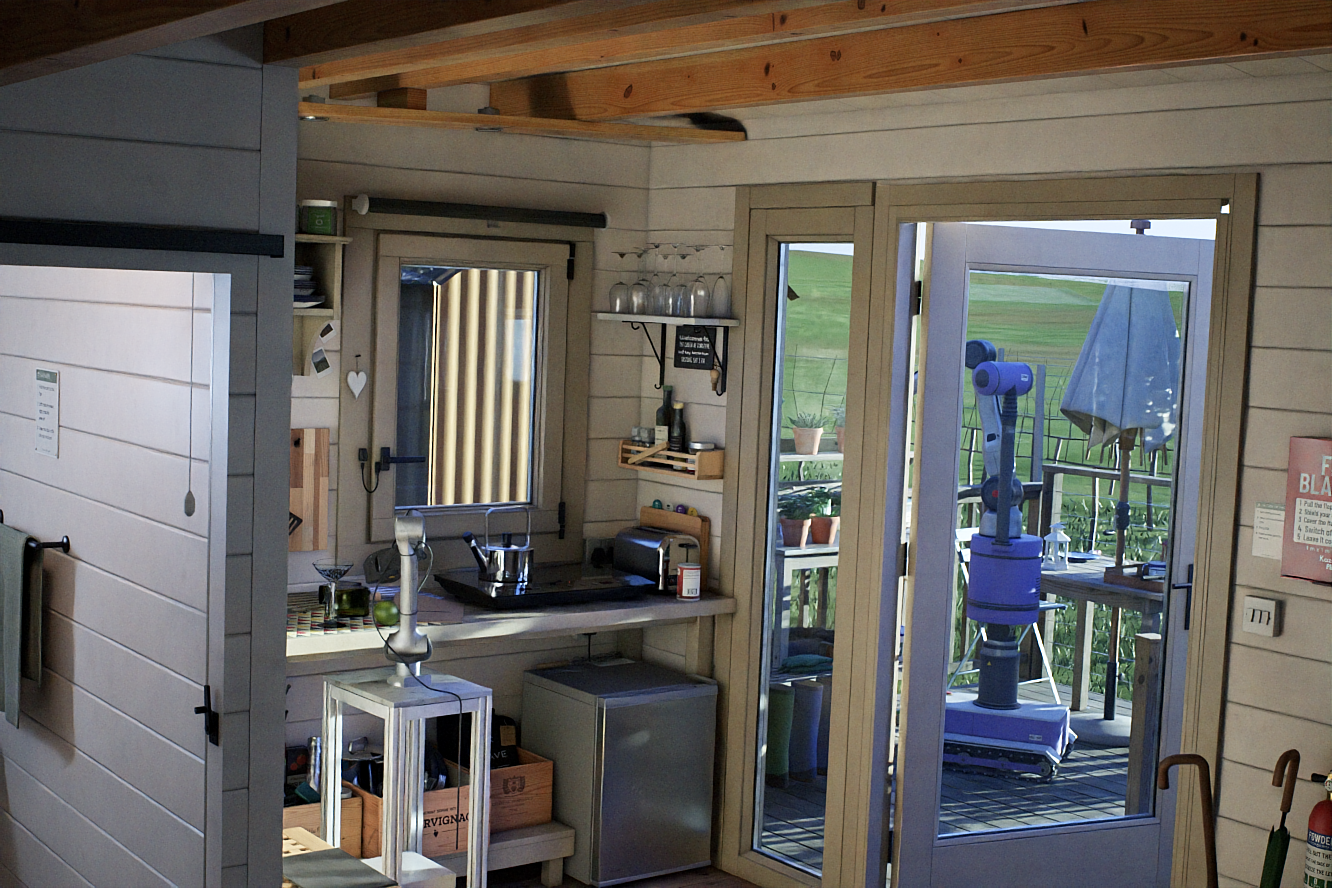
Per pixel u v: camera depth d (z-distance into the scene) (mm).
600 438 5980
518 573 5393
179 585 3392
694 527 5772
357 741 5519
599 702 5394
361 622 4981
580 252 5830
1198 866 4259
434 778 5170
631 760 5449
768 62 4507
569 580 5468
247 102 3031
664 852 5564
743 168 5596
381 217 5375
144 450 3524
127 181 2917
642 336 6040
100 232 2843
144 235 2888
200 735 3329
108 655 3718
